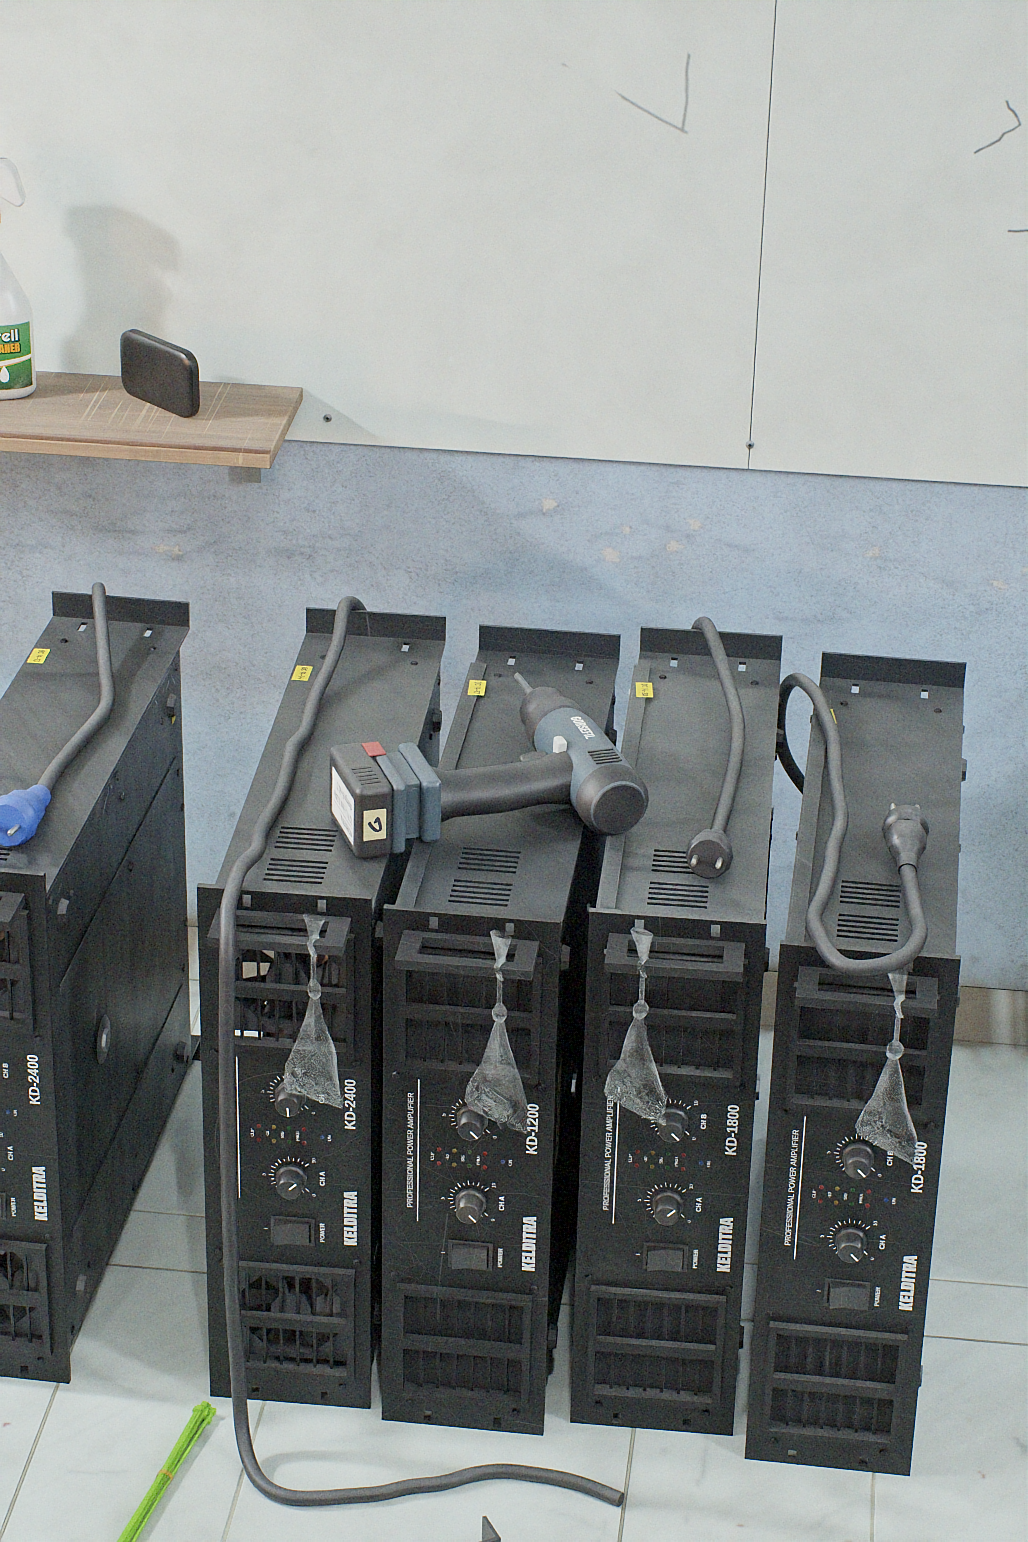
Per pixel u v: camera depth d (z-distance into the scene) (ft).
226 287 10.536
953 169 10.086
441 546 10.894
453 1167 8.869
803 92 10.030
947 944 8.583
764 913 9.515
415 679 9.890
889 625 10.839
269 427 10.345
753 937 8.516
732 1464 9.161
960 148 10.054
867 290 10.295
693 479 10.681
